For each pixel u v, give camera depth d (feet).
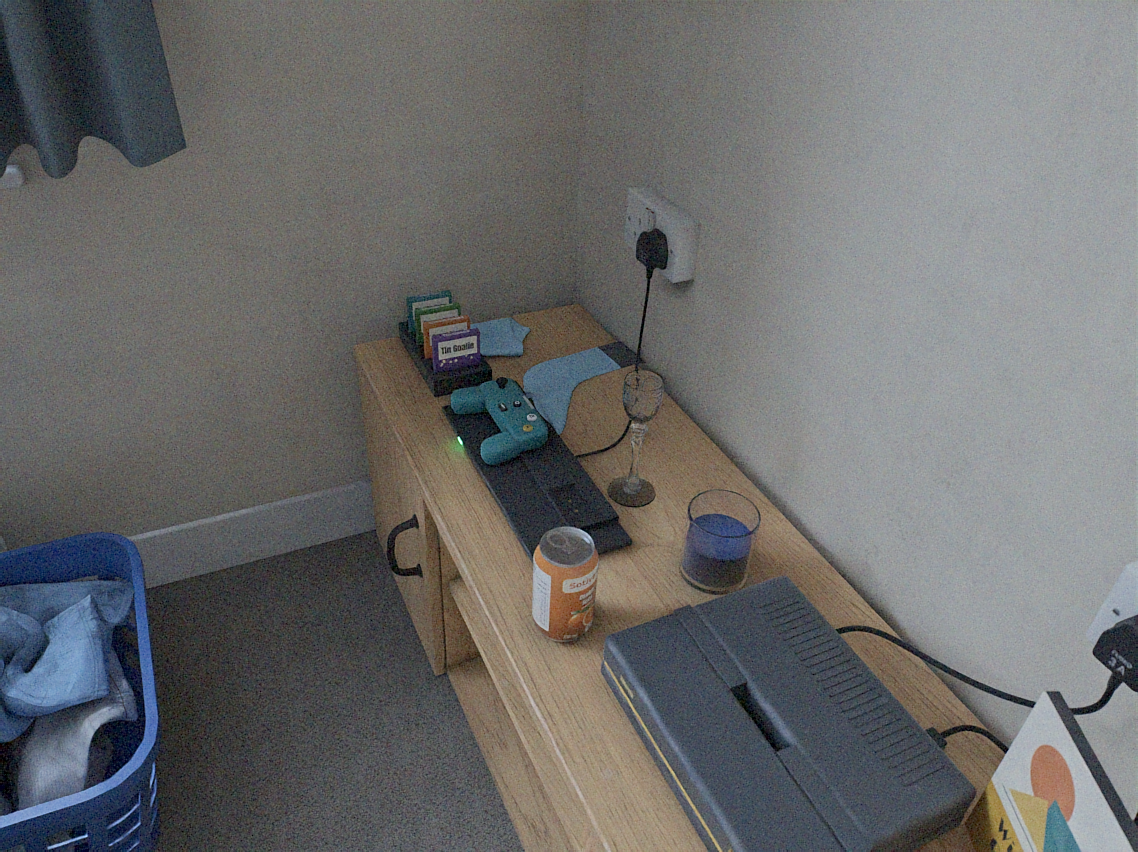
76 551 4.179
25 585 4.102
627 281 4.578
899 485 3.040
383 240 4.554
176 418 4.609
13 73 3.345
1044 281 2.343
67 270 3.963
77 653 3.660
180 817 3.965
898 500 3.061
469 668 4.420
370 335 4.834
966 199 2.519
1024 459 2.531
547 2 4.222
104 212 3.895
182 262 4.171
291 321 4.585
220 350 4.504
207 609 4.981
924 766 2.427
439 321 4.193
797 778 2.385
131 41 3.187
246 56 3.792
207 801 4.036
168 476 4.780
